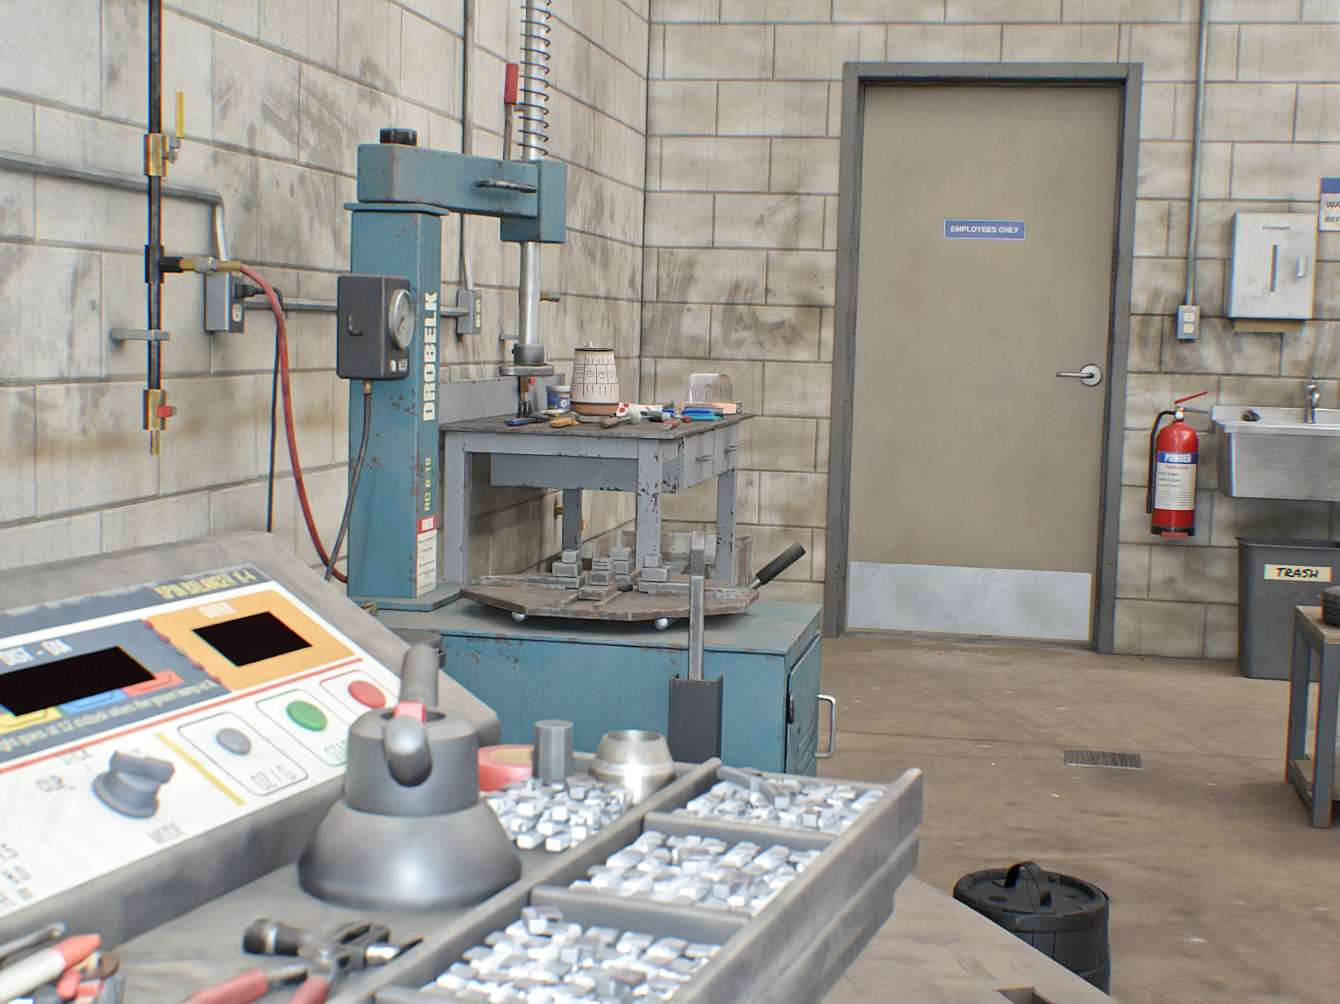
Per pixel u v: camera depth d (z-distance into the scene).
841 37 6.869
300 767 1.151
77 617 1.160
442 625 3.221
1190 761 5.151
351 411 3.403
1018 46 6.758
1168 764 5.107
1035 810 4.565
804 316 6.983
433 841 1.030
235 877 1.053
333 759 1.182
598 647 3.146
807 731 3.387
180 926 0.984
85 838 0.966
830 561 7.042
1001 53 6.773
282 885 1.060
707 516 7.115
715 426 4.973
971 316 7.023
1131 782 4.885
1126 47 6.692
